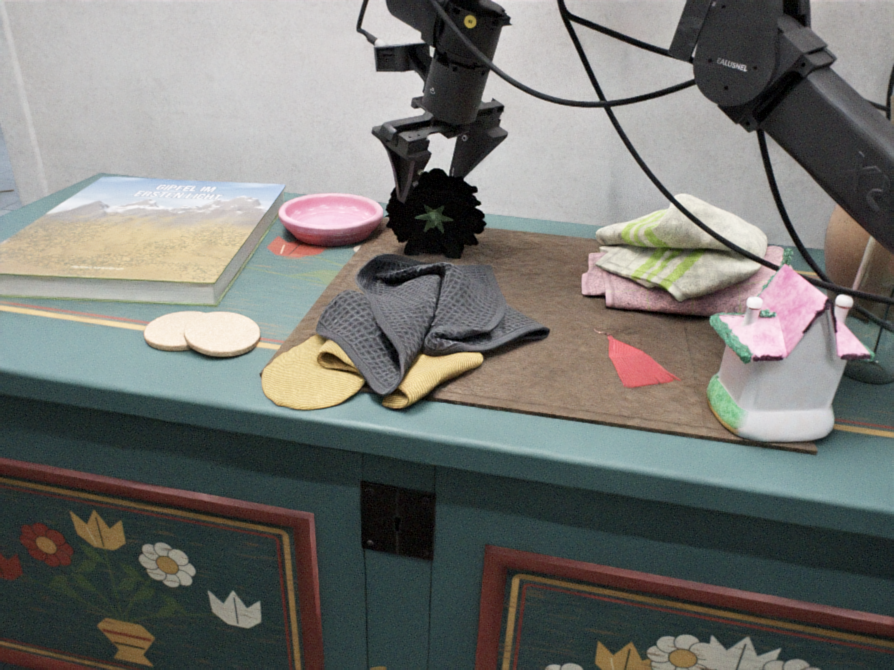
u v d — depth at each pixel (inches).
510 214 40.95
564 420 21.85
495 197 40.66
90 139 44.11
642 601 23.23
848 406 23.14
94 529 27.10
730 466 20.23
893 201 18.74
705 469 20.06
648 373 23.96
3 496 27.27
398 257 29.79
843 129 18.91
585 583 23.36
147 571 27.63
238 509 24.68
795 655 22.99
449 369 22.75
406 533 23.85
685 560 22.11
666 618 23.37
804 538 20.85
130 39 40.64
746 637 23.05
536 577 23.68
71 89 42.81
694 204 27.72
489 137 29.97
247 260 31.21
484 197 40.79
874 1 32.77
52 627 30.71
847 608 21.72
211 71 40.57
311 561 25.18
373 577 25.28
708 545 21.67
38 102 43.65
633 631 23.94
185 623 28.69
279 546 25.48
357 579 25.49
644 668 24.65
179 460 24.50
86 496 26.31
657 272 27.67
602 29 24.38
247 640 28.39
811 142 19.51
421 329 23.97
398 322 23.86
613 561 22.71
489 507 22.70
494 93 38.02
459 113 27.53
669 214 27.51
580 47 25.34
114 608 29.18
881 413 22.86
